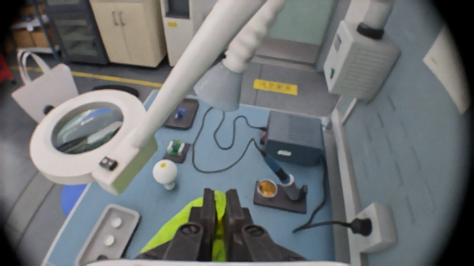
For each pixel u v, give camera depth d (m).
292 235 0.522
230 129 0.753
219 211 0.128
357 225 0.370
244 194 0.591
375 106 0.493
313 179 0.632
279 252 0.082
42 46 2.487
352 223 0.379
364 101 0.552
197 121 0.772
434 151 0.291
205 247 0.095
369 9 0.412
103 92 0.291
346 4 1.902
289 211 0.564
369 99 0.506
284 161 0.671
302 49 2.497
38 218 1.220
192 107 0.815
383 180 0.413
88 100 0.277
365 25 0.432
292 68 2.532
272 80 2.341
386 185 0.400
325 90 2.268
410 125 0.358
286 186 0.510
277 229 0.531
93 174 0.193
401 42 0.411
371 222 0.369
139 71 2.351
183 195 0.581
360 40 0.420
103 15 1.946
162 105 0.146
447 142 0.266
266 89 2.222
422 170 0.310
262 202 0.565
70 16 1.947
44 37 2.365
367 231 0.364
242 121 0.782
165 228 0.167
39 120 1.660
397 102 0.407
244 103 2.058
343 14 1.976
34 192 1.333
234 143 0.711
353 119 0.603
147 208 0.551
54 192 1.351
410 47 0.379
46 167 0.207
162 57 2.423
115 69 2.367
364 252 0.382
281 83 2.308
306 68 2.548
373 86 0.477
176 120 0.765
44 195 1.327
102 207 0.543
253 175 0.633
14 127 1.721
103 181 0.190
